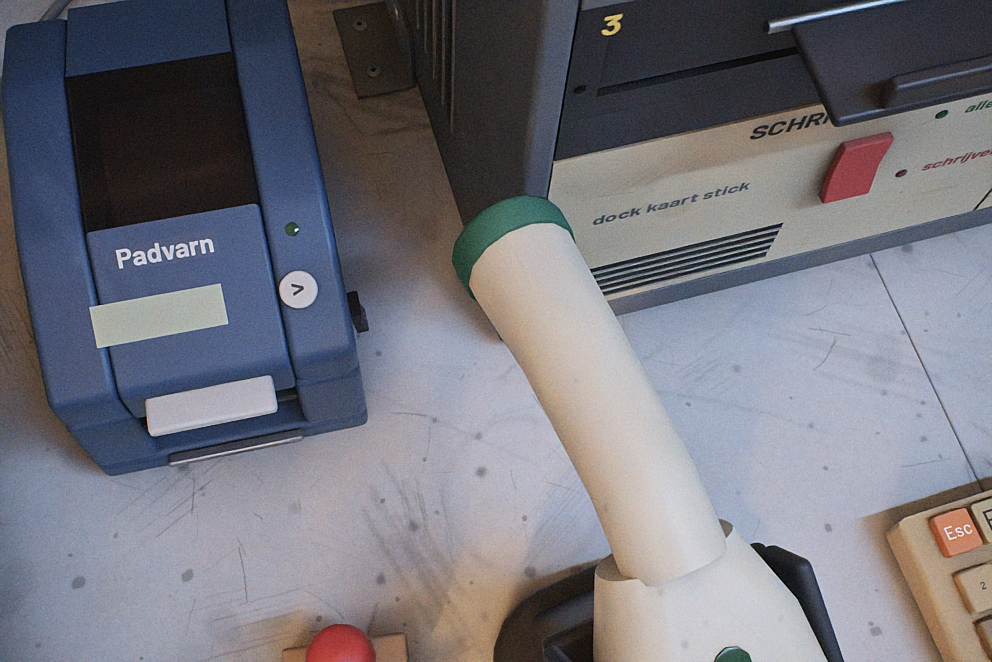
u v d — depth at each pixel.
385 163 0.589
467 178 0.520
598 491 0.333
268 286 0.443
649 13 0.342
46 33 0.477
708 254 0.517
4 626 0.485
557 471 0.526
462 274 0.375
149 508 0.509
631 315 0.561
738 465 0.532
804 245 0.541
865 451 0.538
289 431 0.506
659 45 0.358
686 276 0.531
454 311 0.557
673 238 0.491
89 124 0.487
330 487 0.517
